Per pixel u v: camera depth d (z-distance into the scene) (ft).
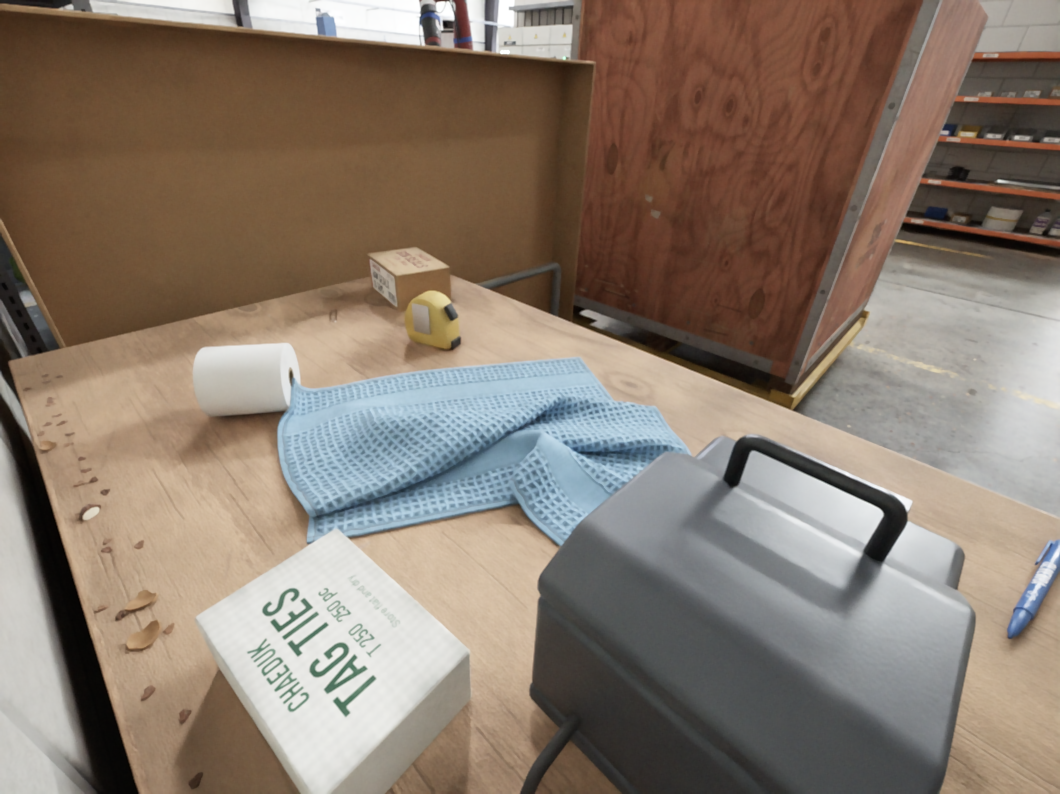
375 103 3.388
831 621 0.651
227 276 3.149
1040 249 16.533
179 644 1.028
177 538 1.261
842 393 7.970
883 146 4.854
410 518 1.333
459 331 2.375
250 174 3.019
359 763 0.724
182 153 2.745
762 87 5.355
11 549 1.124
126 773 1.134
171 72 2.581
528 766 0.865
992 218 16.644
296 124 3.092
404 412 1.716
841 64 4.845
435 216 4.092
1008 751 0.912
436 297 2.139
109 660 0.995
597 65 6.496
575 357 2.165
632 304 7.483
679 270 6.779
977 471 6.393
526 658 1.028
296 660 0.845
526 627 1.087
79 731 0.962
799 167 5.396
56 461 1.492
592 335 2.390
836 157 5.143
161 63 2.540
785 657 0.608
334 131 3.269
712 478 0.887
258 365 1.604
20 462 1.723
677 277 6.837
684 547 0.749
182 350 2.116
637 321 7.535
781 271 5.908
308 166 3.238
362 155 3.463
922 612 0.668
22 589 1.058
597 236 7.467
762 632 0.635
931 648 0.624
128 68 2.461
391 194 3.735
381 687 0.812
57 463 1.484
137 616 1.077
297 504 1.376
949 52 5.516
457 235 4.332
